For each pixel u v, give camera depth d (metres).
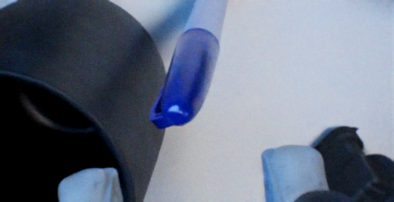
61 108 0.366
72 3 0.310
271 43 0.356
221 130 0.371
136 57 0.301
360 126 0.365
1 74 0.243
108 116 0.253
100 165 0.353
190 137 0.373
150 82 0.302
